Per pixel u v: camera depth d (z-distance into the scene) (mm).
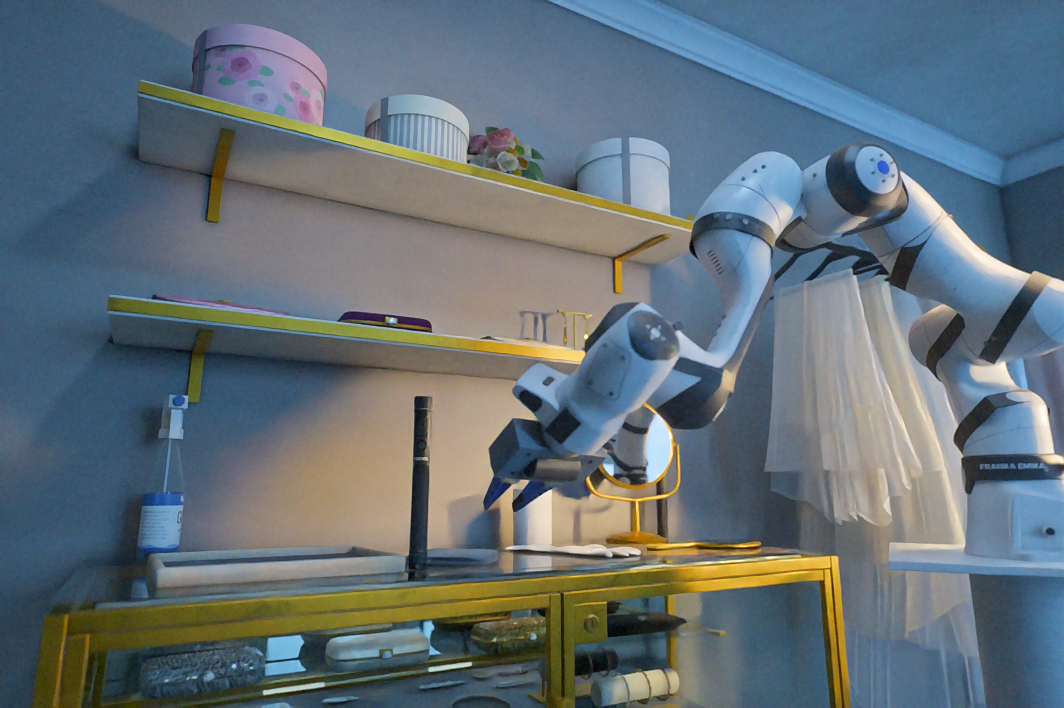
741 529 1772
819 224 956
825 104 2291
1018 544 900
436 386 1417
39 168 1133
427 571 916
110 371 1130
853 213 910
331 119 1410
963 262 964
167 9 1285
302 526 1235
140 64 1243
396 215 1444
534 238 1584
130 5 1253
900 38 2046
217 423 1196
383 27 1513
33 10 1172
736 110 2082
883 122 2437
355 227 1393
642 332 724
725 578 1098
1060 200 2661
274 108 1114
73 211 1146
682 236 1572
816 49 2097
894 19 1963
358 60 1467
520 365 1332
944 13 1938
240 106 1078
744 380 1881
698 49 2009
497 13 1683
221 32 1118
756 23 1980
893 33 2023
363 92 1459
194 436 1174
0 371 1056
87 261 1142
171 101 1030
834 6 1910
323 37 1436
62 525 1059
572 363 1313
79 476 1082
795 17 1955
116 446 1114
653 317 747
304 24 1419
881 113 2408
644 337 721
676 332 825
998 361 1000
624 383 728
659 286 1786
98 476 1094
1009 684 893
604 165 1525
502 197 1361
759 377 1913
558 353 1295
